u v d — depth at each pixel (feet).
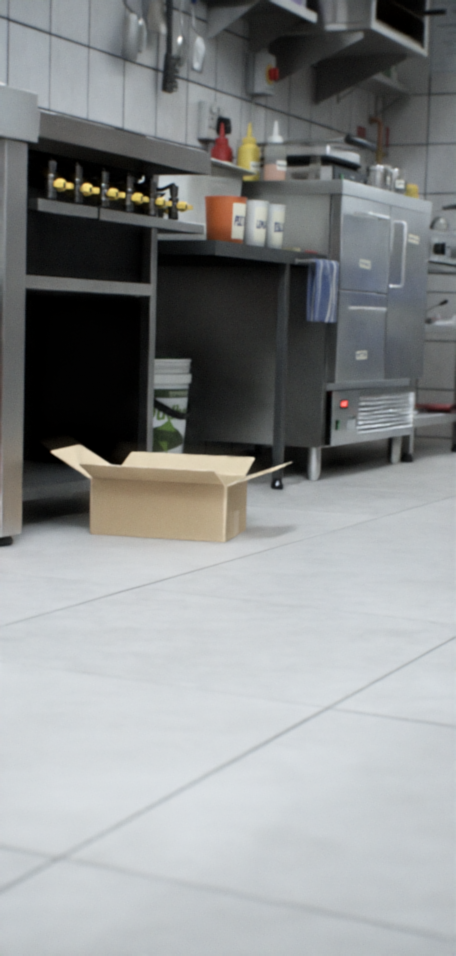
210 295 15.228
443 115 21.022
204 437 15.369
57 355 12.676
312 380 14.825
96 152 11.830
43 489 11.035
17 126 9.737
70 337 12.611
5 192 9.759
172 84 15.487
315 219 14.694
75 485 11.428
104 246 11.762
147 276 12.264
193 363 15.363
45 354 12.725
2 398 9.880
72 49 14.133
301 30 17.512
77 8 14.163
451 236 18.007
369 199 15.179
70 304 12.588
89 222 11.543
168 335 15.461
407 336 16.484
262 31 17.324
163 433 14.061
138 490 10.657
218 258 14.112
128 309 12.360
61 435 12.715
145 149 11.260
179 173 12.351
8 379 9.917
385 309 15.432
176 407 14.132
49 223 11.051
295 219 14.782
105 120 14.738
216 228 13.040
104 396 12.513
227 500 10.559
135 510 10.674
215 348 15.246
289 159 16.455
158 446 14.052
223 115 16.720
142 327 12.317
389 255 15.816
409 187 16.671
